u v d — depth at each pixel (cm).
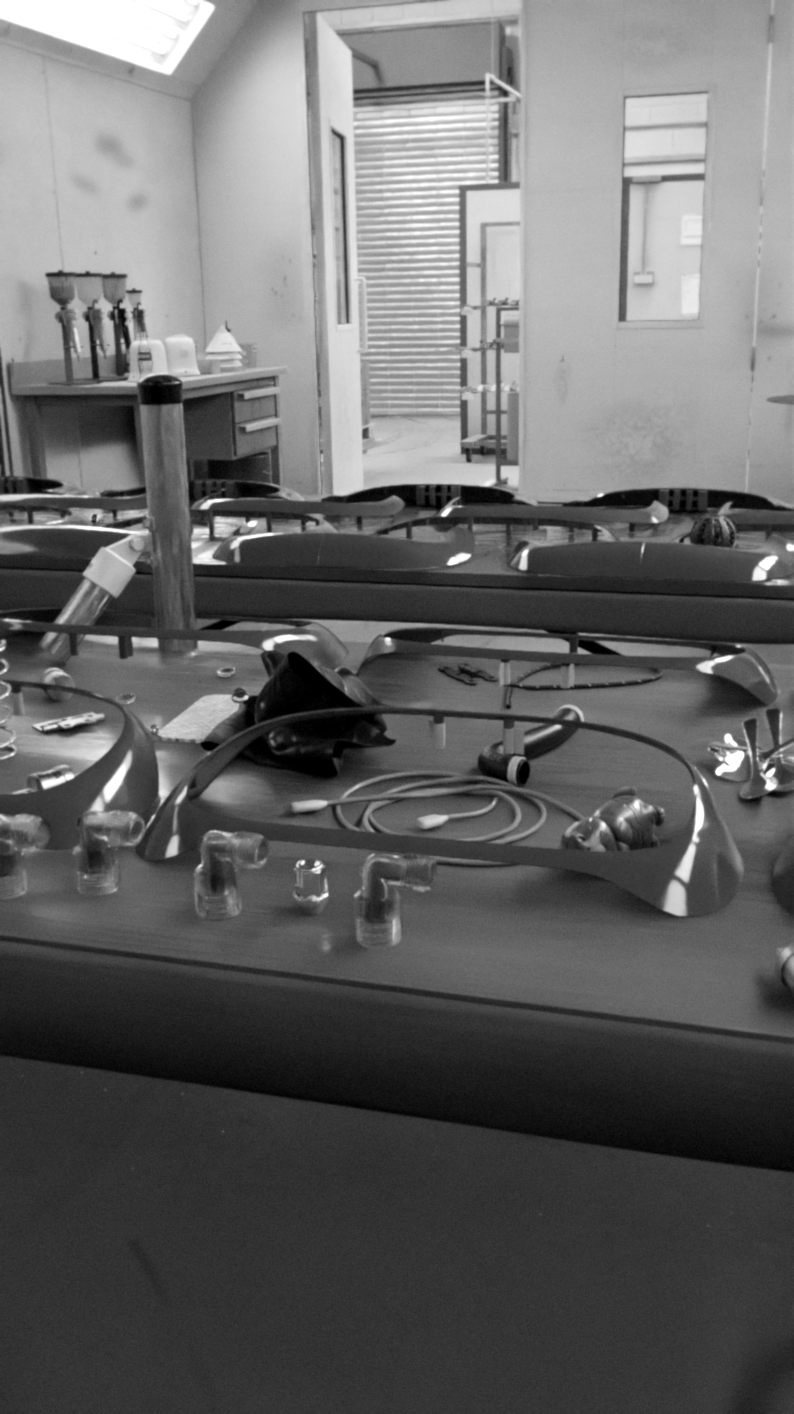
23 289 478.5
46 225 490.1
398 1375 149.3
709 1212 174.8
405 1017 79.8
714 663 127.9
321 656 148.8
